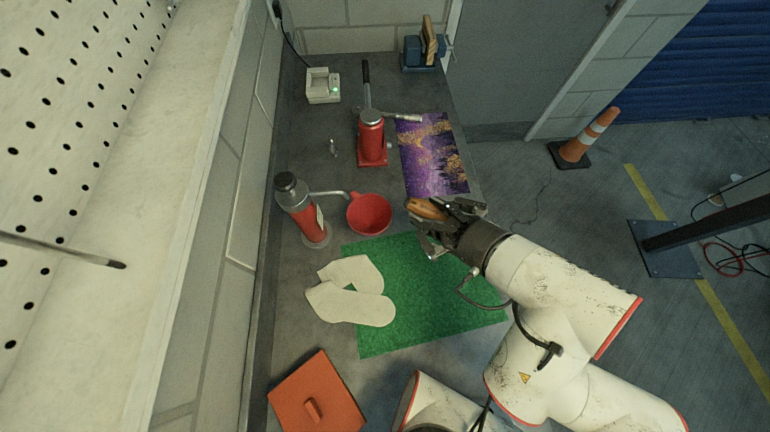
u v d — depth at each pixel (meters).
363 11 1.140
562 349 0.263
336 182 0.815
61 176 0.211
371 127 0.696
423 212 0.473
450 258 0.706
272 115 0.793
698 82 1.855
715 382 1.352
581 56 1.445
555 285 0.280
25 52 0.194
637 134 2.119
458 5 1.142
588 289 0.264
